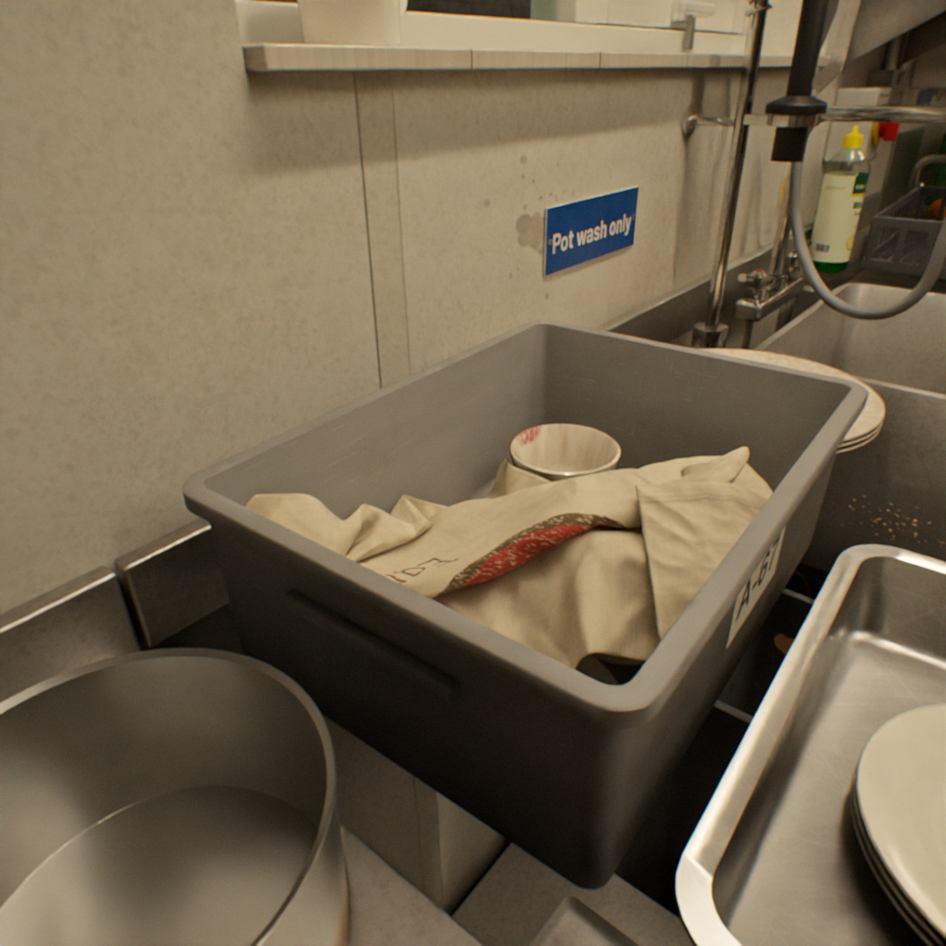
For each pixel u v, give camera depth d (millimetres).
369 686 389
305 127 493
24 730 333
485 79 616
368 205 557
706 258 1110
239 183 468
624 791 316
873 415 736
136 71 400
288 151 489
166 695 363
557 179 742
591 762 298
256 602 432
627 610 418
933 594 464
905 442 907
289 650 431
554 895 1041
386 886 350
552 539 438
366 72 519
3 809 333
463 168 628
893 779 364
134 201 420
